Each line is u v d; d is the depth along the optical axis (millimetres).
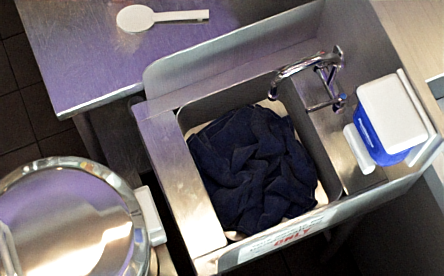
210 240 1614
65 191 1567
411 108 1340
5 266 1470
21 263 1515
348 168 1670
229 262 1535
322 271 2457
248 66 1751
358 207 1567
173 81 1683
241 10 1732
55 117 2628
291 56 1760
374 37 1442
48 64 1683
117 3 1736
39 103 2645
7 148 2589
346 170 1669
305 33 1739
